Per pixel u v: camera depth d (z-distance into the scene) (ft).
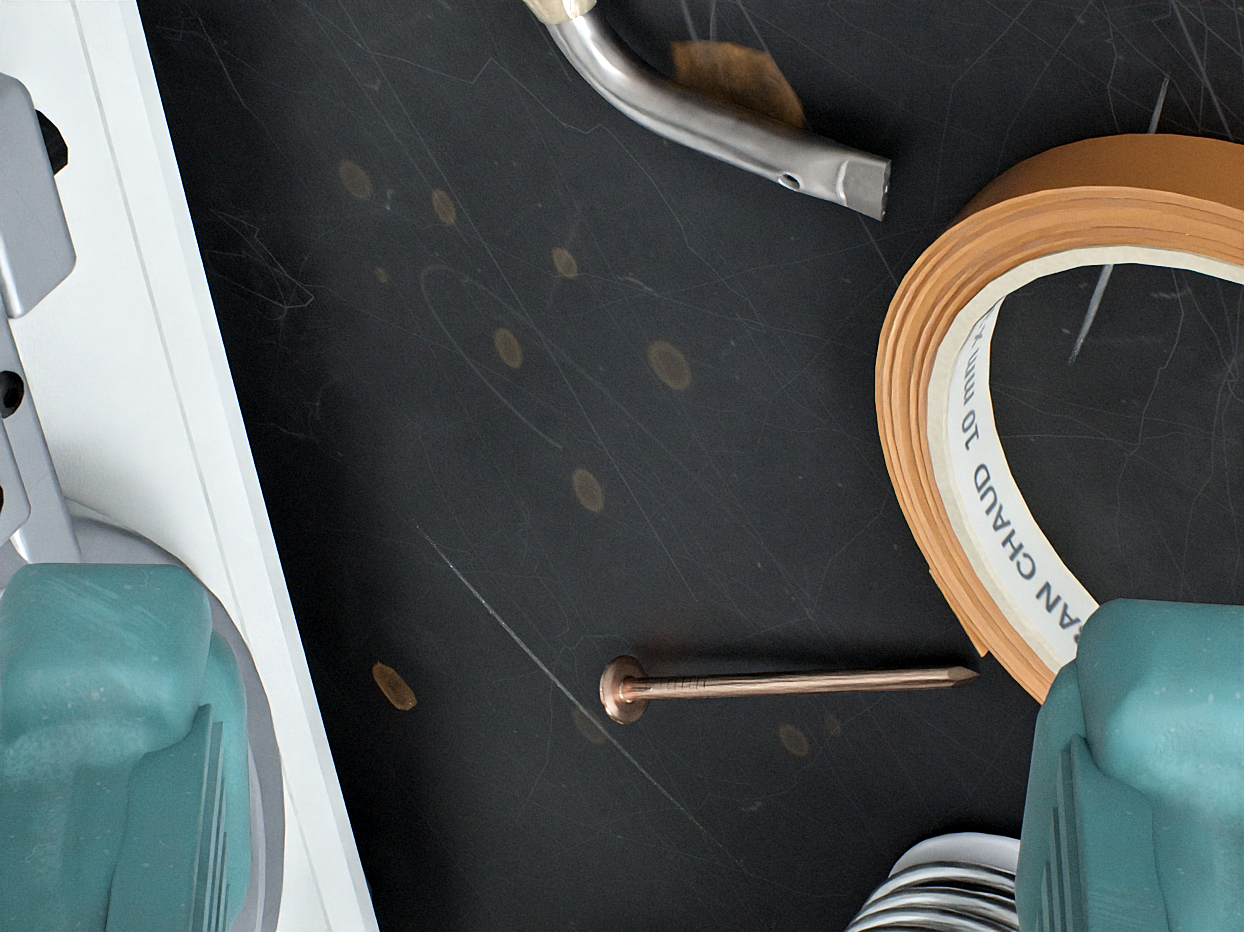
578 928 1.700
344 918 1.705
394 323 1.445
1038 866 0.816
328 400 1.518
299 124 1.392
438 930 1.799
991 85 1.131
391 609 1.605
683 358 1.336
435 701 1.637
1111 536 1.246
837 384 1.287
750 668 1.450
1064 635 1.263
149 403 1.424
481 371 1.428
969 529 1.242
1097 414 1.206
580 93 1.267
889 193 1.198
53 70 1.298
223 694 0.793
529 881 1.699
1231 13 1.043
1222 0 1.042
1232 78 1.061
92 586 0.783
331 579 1.621
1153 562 1.240
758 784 1.507
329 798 1.654
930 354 1.190
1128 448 1.208
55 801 0.760
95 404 1.393
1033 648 1.262
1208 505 1.201
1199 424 1.176
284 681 1.585
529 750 1.612
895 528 1.323
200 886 0.741
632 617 1.481
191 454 1.468
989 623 1.271
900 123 1.171
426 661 1.617
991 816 1.412
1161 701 0.771
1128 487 1.222
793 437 1.326
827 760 1.460
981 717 1.370
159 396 1.428
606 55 1.213
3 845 0.746
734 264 1.278
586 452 1.420
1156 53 1.074
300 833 1.648
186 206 1.408
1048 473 1.245
